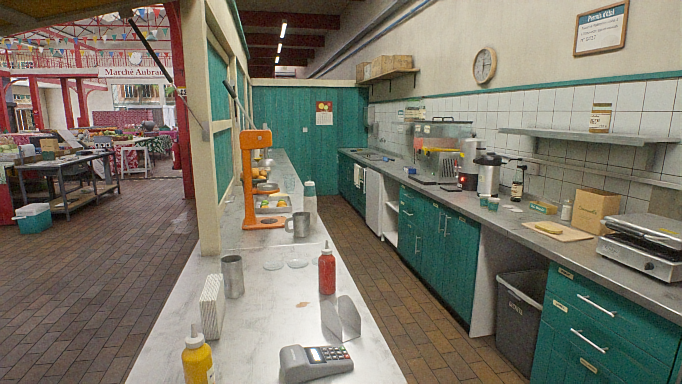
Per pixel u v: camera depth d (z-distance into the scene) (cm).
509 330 213.5
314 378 80.2
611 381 134.1
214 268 139.3
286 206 222.4
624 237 148.8
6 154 495.9
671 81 156.4
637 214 153.9
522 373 204.0
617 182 186.6
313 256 151.7
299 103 622.2
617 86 183.4
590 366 143.8
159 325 100.7
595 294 141.0
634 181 177.2
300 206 234.1
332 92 630.0
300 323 102.7
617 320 131.5
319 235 178.1
